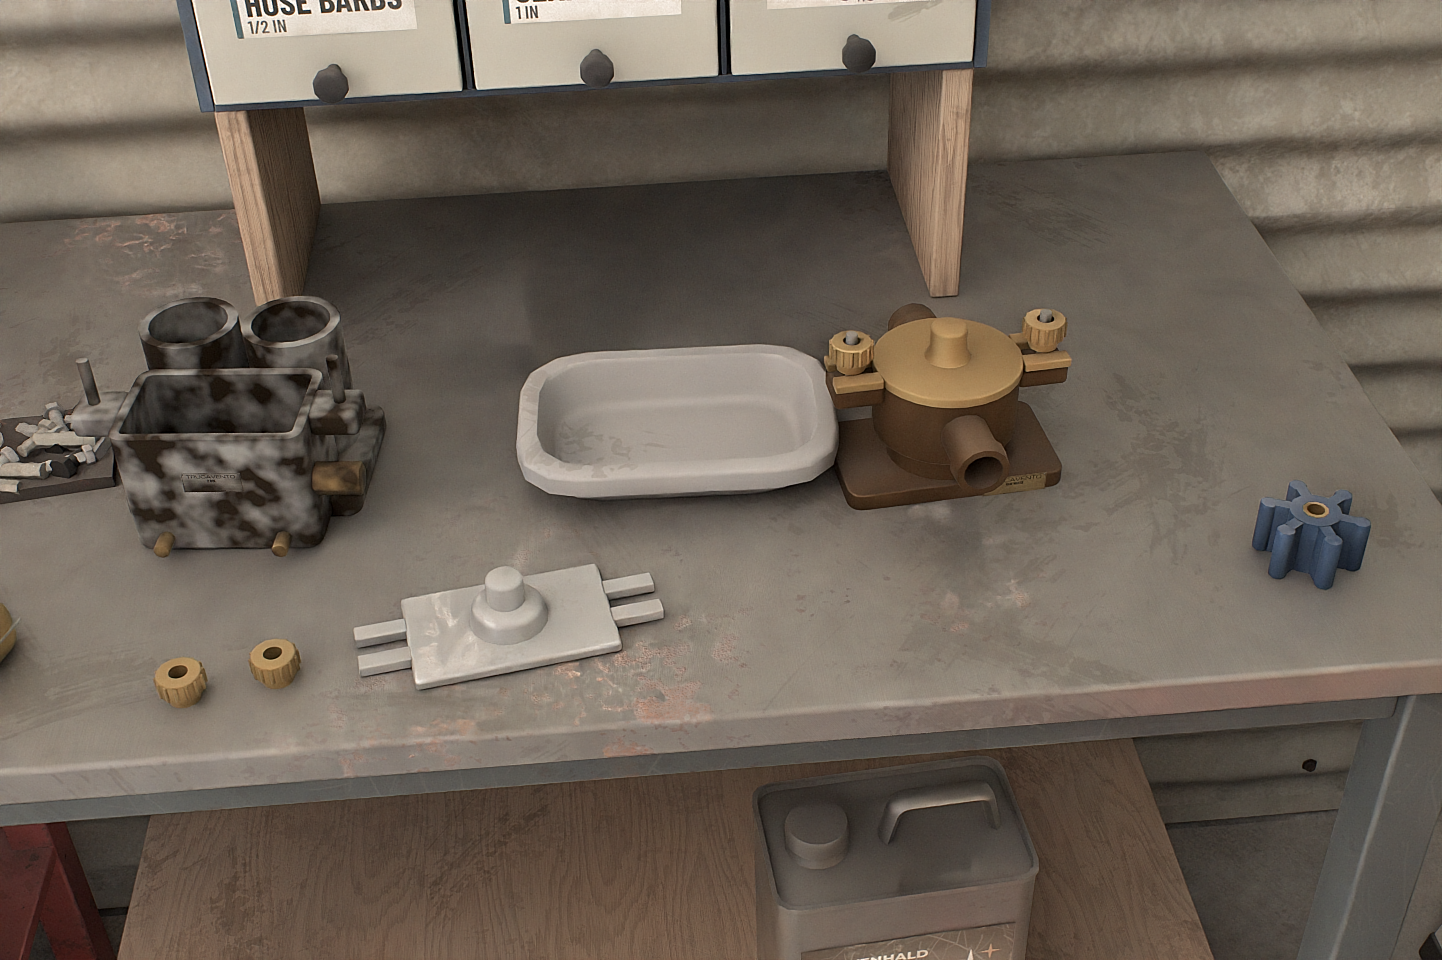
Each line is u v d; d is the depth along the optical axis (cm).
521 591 82.1
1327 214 130.9
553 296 108.4
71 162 121.7
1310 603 84.1
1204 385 99.0
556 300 108.0
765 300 107.5
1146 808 140.3
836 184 119.3
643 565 87.6
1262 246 111.3
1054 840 137.9
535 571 87.4
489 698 80.3
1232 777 168.1
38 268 112.7
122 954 131.3
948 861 107.0
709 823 140.2
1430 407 143.6
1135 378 99.7
